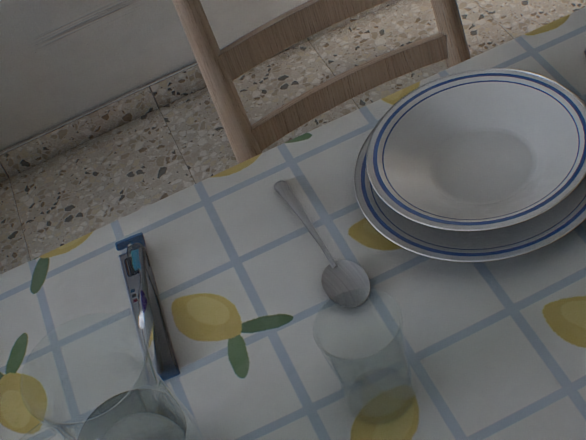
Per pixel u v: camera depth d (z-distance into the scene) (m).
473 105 1.073
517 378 0.869
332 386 0.912
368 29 2.526
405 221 1.003
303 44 2.548
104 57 2.385
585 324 0.888
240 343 0.971
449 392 0.877
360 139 1.124
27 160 2.465
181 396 0.945
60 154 2.488
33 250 2.275
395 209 0.977
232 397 0.930
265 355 0.954
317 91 1.416
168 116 2.483
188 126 2.437
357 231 1.033
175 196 1.135
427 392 0.883
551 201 0.936
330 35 2.547
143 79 2.461
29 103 2.385
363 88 1.448
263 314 0.989
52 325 1.046
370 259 1.003
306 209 1.071
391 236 0.987
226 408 0.923
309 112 1.431
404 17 2.525
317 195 1.081
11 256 2.279
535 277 0.938
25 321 1.060
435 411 0.867
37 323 1.054
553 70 1.125
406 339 0.927
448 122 1.072
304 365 0.935
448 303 0.943
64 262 1.106
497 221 0.935
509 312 0.919
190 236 1.086
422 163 1.045
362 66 1.429
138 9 2.341
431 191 1.015
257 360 0.952
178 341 0.991
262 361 0.950
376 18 2.549
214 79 1.329
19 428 0.963
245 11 2.448
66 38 2.318
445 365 0.897
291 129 1.431
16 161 2.455
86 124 2.465
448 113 1.074
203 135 2.401
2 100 2.354
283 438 0.887
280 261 1.030
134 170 2.376
